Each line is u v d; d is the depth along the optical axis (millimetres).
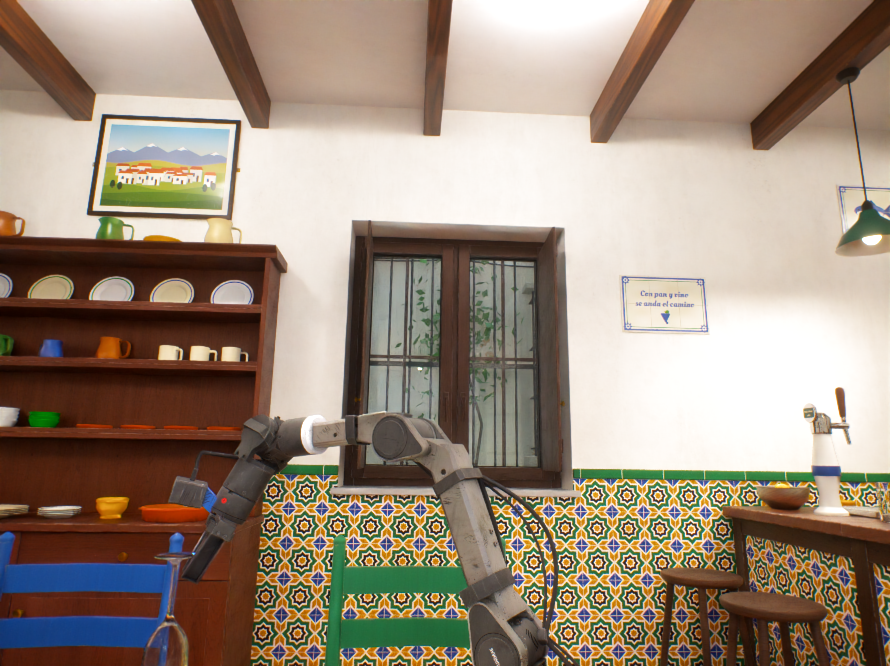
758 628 1902
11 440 2675
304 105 3153
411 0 2439
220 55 2547
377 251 3203
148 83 3006
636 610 2690
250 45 2718
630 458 2847
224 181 3026
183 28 2617
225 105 3127
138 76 2952
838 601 2109
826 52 2676
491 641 661
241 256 2699
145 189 2993
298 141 3106
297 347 2872
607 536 2753
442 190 3092
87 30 2638
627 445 2859
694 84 2950
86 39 2695
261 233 2987
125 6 2494
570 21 2542
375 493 2713
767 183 3207
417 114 3179
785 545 2413
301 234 2997
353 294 3166
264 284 2683
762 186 3201
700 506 2806
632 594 2704
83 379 2750
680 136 3239
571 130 3210
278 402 2811
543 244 3076
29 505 2621
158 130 3066
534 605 2671
